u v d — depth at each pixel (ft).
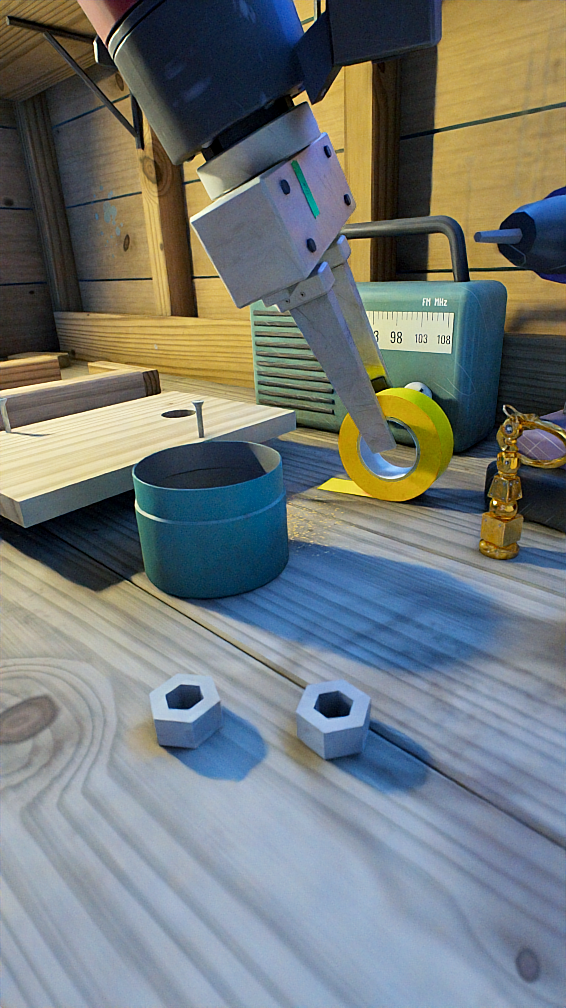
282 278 0.834
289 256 0.811
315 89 0.818
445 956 0.412
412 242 1.886
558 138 1.511
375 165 1.751
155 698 0.621
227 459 1.027
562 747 0.580
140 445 1.219
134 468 0.899
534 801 0.525
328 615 0.814
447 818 0.513
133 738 0.617
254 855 0.489
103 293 3.297
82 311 3.510
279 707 0.651
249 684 0.688
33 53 2.332
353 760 0.577
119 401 1.825
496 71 1.563
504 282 1.721
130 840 0.507
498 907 0.442
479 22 1.555
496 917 0.435
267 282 0.844
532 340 1.513
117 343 2.962
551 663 0.699
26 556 1.027
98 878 0.476
